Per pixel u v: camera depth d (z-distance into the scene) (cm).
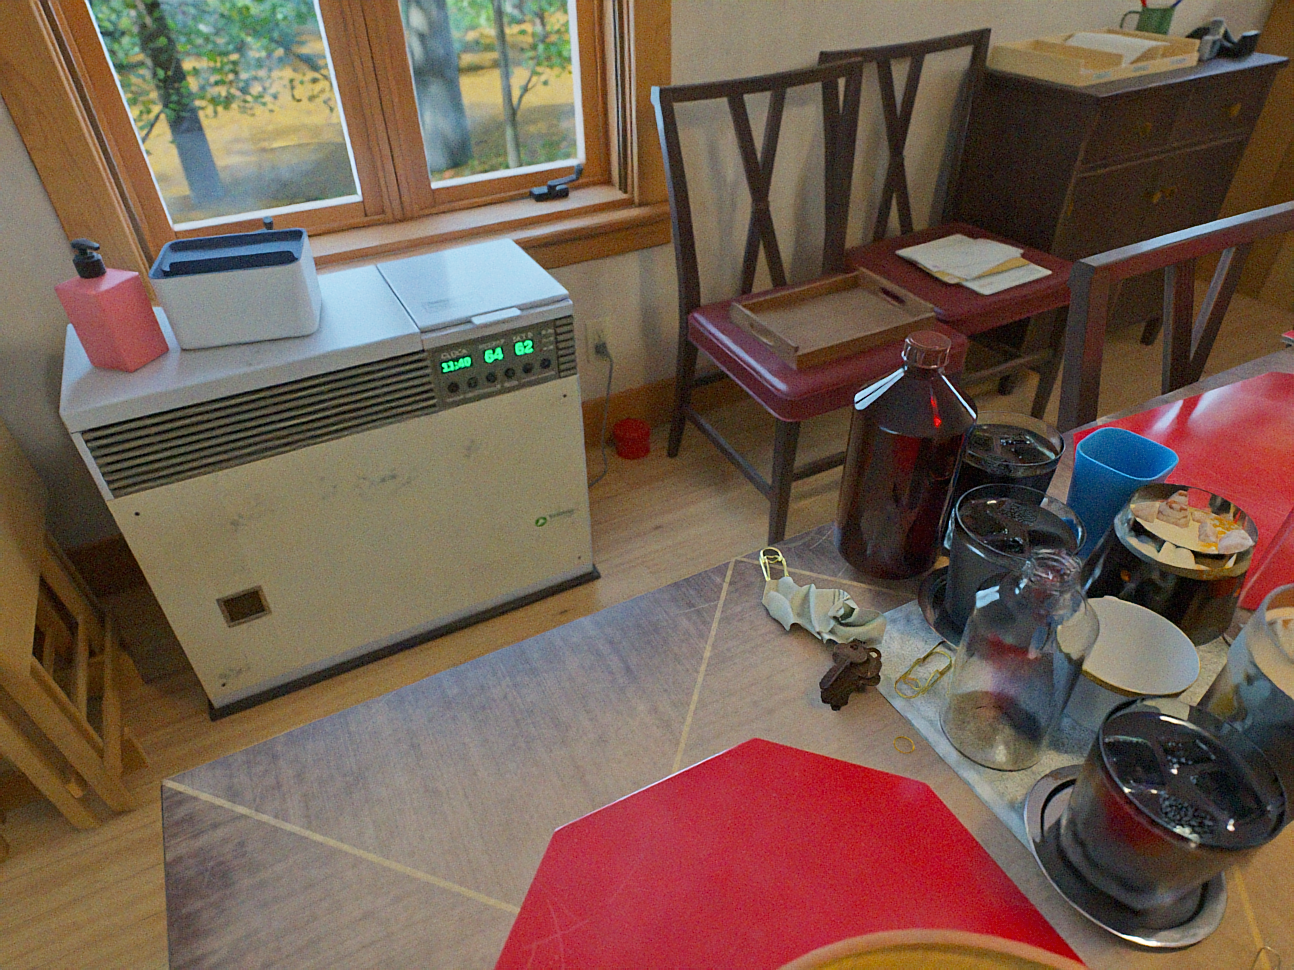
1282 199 264.2
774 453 163.7
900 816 52.8
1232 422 87.7
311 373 125.9
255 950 47.6
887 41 196.8
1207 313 103.6
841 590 66.2
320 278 147.8
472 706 60.8
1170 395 92.8
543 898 49.2
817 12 184.5
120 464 120.3
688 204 170.9
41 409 154.7
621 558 184.1
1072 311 90.4
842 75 176.1
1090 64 199.5
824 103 189.1
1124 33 216.2
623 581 178.2
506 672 63.3
